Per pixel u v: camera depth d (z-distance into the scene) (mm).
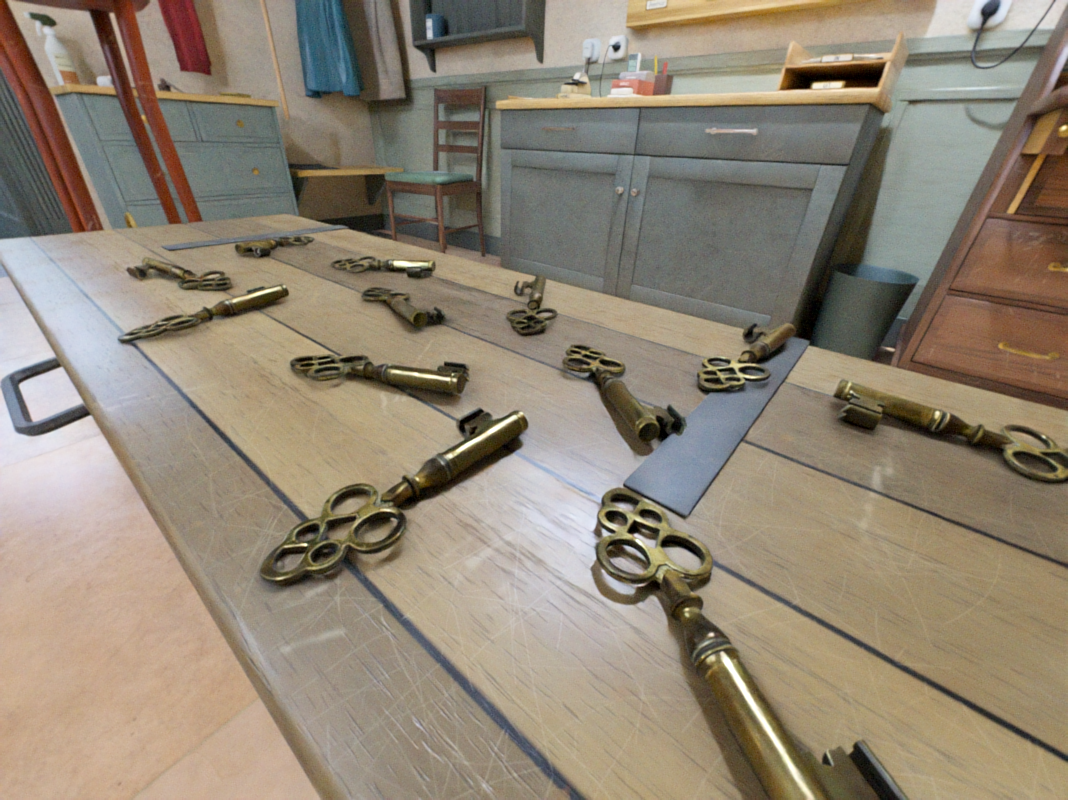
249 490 221
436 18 2353
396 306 432
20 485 913
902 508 224
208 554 187
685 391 324
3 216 2394
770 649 159
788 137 1302
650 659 155
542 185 1915
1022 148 1004
